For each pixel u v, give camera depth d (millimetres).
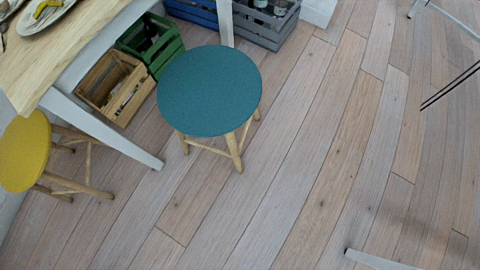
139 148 718
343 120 1067
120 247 821
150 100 1106
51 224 832
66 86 365
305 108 1091
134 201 907
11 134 548
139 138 1025
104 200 901
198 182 949
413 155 991
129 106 996
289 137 1032
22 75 284
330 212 896
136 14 447
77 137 757
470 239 788
